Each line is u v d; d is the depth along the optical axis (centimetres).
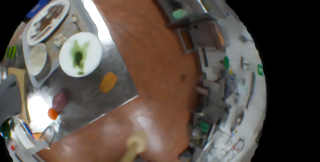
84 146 135.0
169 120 181.1
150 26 105.0
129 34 102.1
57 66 20.4
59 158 123.7
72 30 18.8
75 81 26.1
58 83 23.8
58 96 21.4
